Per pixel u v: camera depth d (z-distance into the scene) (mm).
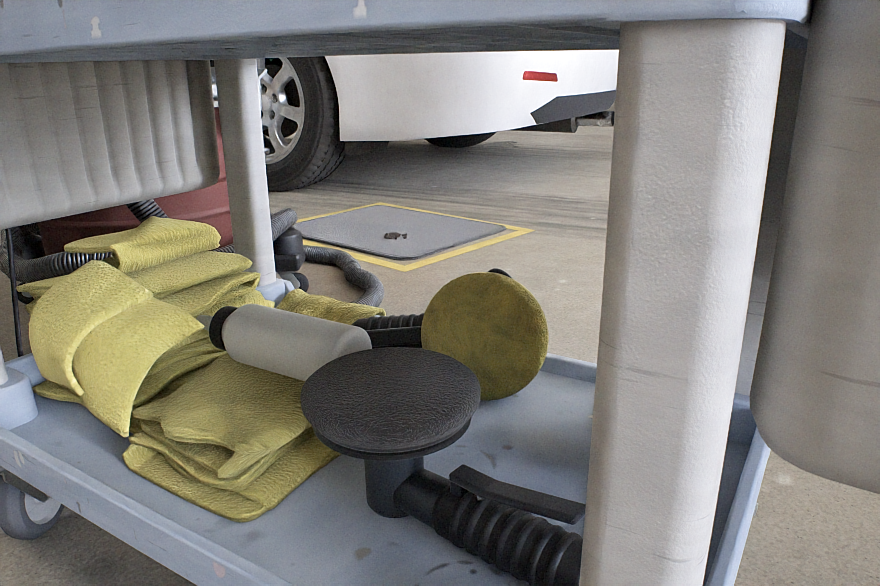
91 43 329
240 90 777
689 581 248
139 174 738
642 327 225
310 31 256
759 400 245
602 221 2036
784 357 229
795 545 654
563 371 688
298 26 257
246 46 536
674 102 198
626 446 241
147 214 1053
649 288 219
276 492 492
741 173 197
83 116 672
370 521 471
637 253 218
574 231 1916
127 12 308
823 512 702
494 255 1683
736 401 553
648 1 188
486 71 2127
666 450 233
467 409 427
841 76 192
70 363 524
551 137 4413
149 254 637
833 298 208
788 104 482
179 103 765
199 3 282
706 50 190
